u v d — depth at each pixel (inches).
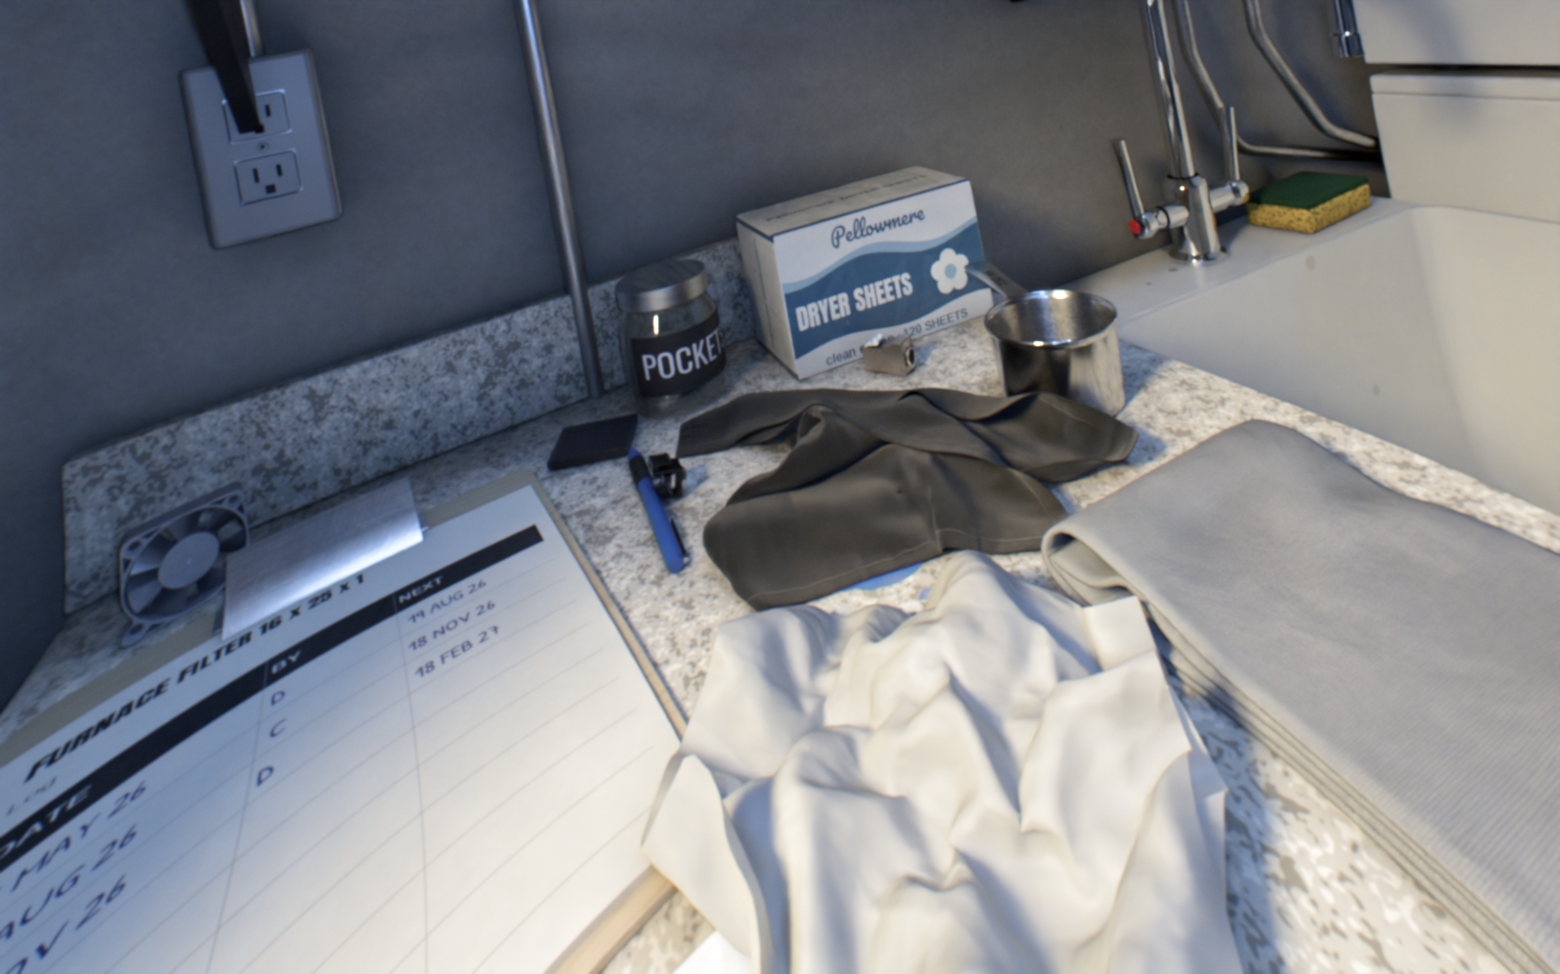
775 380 26.42
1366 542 15.52
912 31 34.15
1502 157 37.01
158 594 21.33
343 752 15.86
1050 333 23.91
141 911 14.89
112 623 21.84
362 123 26.19
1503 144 36.89
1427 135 39.23
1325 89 43.43
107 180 23.75
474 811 14.13
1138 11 38.92
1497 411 37.19
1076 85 37.28
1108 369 21.30
